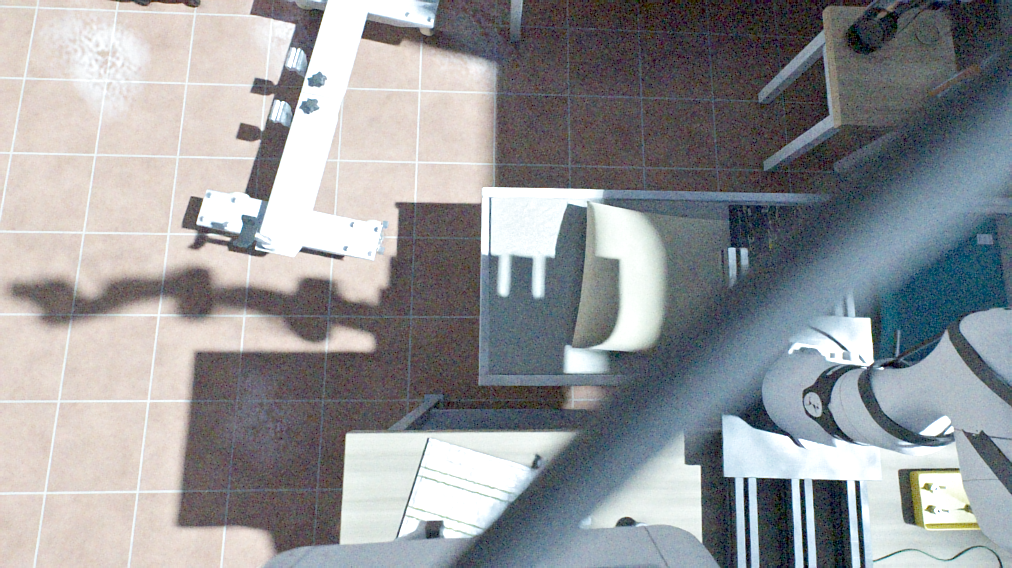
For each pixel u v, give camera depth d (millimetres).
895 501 791
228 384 1476
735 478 743
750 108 1718
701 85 1721
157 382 1466
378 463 756
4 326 1467
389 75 1662
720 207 1315
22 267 1496
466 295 1558
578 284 1260
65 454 1421
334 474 1453
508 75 1686
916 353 1268
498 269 1255
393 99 1649
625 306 1137
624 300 1139
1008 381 409
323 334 1515
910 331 1274
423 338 1530
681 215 1305
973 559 783
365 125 1629
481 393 1513
